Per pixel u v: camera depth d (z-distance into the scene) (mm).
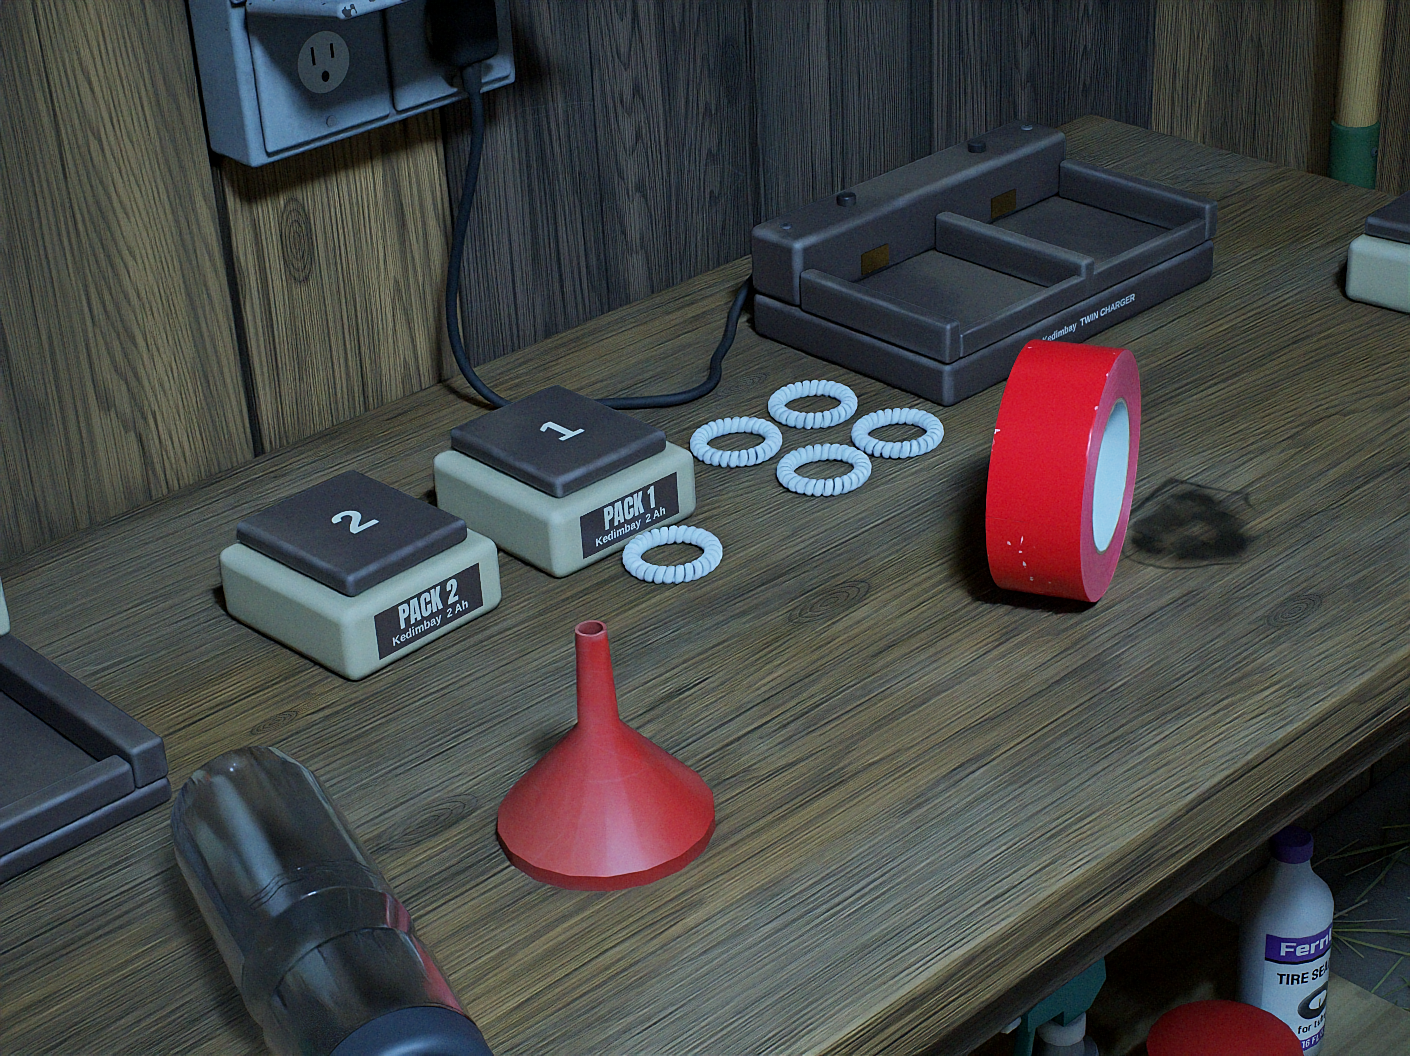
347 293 1516
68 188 1363
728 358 1596
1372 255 1597
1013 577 1277
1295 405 1498
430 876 1129
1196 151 1873
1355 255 1605
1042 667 1257
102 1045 1039
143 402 1440
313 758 1218
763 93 1706
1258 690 1229
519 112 1568
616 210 1652
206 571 1386
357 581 1264
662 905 1102
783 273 1580
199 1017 1051
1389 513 1377
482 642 1305
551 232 1618
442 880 1126
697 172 1692
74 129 1354
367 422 1540
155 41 1371
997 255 1612
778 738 1213
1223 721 1207
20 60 1320
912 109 1816
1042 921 1098
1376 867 2546
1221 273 1674
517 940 1086
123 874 1143
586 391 1564
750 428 1496
